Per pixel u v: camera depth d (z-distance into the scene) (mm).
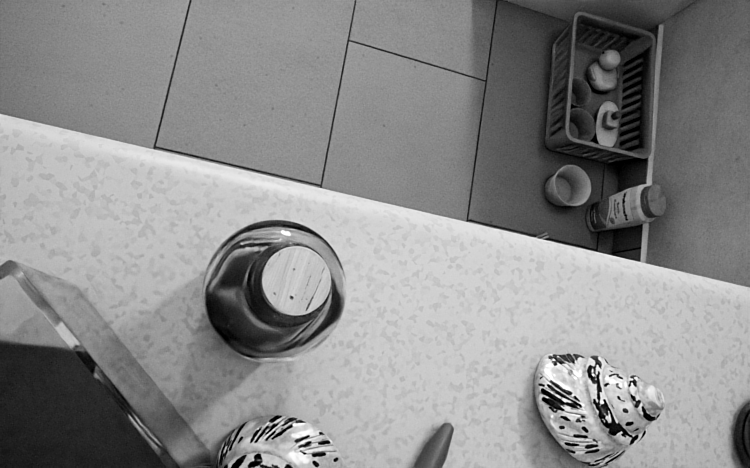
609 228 1272
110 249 222
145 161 231
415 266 254
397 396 243
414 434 243
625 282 281
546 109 1348
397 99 1251
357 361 241
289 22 1210
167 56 1133
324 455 213
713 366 288
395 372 245
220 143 1137
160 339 222
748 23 1111
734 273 1025
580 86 1343
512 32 1353
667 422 276
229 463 205
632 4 1300
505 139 1308
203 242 231
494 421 253
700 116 1179
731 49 1138
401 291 250
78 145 225
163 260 226
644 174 1288
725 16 1171
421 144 1251
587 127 1329
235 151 1142
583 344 270
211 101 1143
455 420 249
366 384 241
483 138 1293
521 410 257
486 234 267
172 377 221
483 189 1276
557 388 249
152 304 223
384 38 1263
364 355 242
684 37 1272
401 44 1272
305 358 236
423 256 255
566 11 1361
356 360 241
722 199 1084
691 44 1247
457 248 260
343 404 237
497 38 1340
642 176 1293
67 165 222
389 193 1216
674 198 1201
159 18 1139
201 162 241
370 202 257
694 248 1123
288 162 1168
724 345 291
